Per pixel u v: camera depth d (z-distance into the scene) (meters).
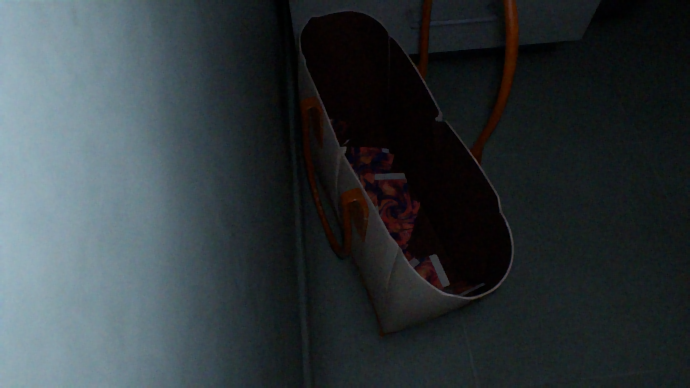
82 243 0.112
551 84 0.975
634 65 0.998
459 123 0.929
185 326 0.179
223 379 0.225
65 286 0.103
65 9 0.115
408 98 0.729
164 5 0.192
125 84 0.146
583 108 0.943
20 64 0.095
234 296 0.266
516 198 0.843
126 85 0.146
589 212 0.827
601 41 1.035
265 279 0.384
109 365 0.119
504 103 0.484
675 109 0.938
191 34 0.230
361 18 0.724
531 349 0.713
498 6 0.827
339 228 0.819
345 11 0.725
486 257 0.650
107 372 0.117
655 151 0.889
